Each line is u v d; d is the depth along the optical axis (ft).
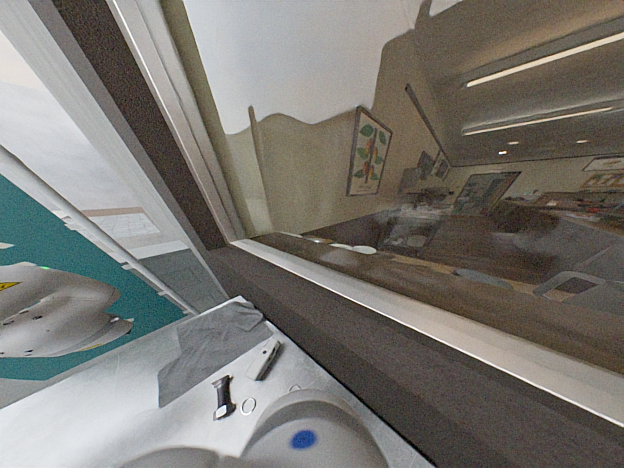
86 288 0.731
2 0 1.481
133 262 1.509
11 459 0.623
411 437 0.631
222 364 0.950
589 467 0.317
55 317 0.633
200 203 1.321
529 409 0.401
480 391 0.438
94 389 0.842
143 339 2.724
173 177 1.131
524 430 0.366
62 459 0.621
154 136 0.985
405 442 0.648
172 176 1.124
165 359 0.989
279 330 1.182
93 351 1.621
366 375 0.590
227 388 0.837
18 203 1.002
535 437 0.356
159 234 10.184
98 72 0.770
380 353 0.544
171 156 1.077
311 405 0.280
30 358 1.321
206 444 0.652
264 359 0.888
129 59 0.813
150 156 1.009
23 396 1.983
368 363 0.523
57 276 0.653
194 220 1.344
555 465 0.319
